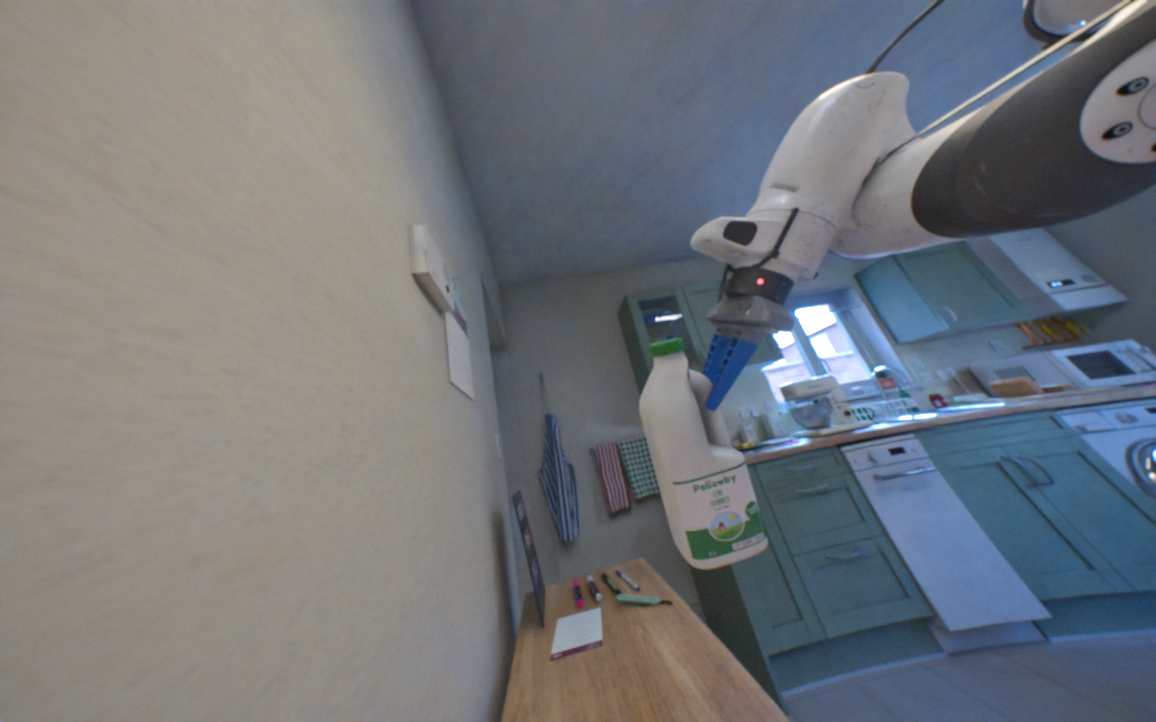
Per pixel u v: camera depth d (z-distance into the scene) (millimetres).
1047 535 1771
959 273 2712
